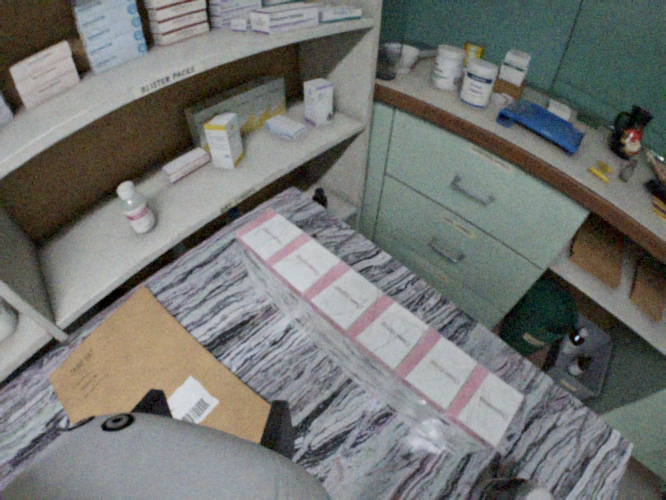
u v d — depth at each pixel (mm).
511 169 675
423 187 917
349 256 467
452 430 237
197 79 654
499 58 949
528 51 855
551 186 619
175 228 566
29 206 480
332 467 284
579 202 560
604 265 710
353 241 486
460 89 803
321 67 809
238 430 302
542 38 791
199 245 474
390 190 1025
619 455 256
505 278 874
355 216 1122
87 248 527
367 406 329
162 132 666
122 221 577
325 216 519
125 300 403
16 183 435
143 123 613
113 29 390
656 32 491
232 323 392
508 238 792
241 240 335
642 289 666
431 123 765
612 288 697
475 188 785
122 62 440
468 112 702
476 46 842
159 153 691
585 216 587
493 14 855
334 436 306
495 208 772
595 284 709
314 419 319
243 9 554
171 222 576
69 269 492
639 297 648
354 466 285
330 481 274
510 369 352
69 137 489
